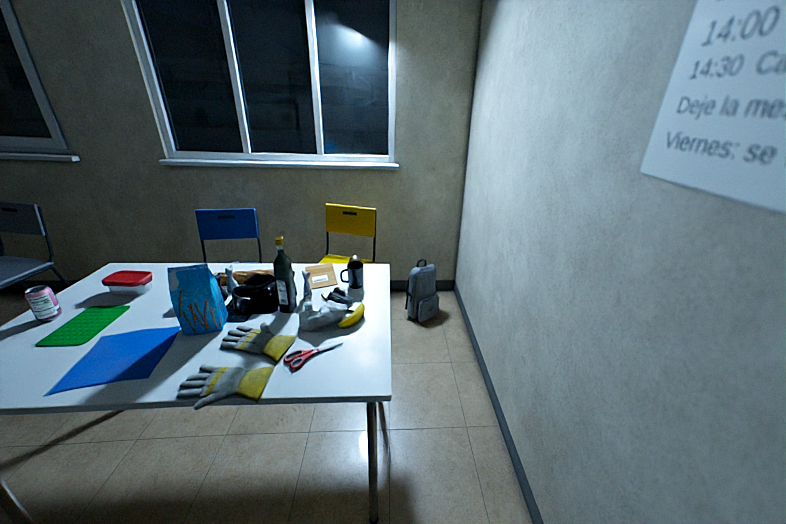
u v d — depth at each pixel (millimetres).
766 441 516
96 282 1406
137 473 1431
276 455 1510
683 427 651
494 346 1779
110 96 2111
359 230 2238
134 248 2531
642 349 750
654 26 726
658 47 715
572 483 1029
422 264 2738
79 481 1403
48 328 1140
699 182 615
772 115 506
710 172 595
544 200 1220
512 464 1508
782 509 494
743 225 546
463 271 2508
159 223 2462
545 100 1213
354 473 1450
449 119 2286
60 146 2217
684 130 646
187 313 1077
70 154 2261
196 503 1332
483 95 1993
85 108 2131
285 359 1024
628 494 796
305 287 1341
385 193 2474
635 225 772
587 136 958
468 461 1514
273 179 2380
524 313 1394
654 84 723
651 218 726
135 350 1053
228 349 1071
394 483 1418
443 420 1704
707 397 604
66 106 2122
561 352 1096
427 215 2565
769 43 511
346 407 1756
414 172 2422
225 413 1697
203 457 1494
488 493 1394
